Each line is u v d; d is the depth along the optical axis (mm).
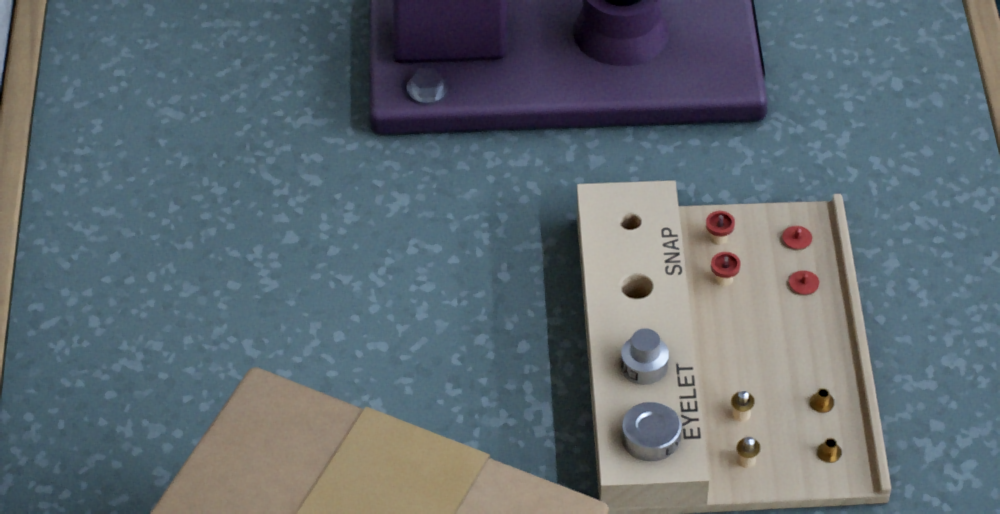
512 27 1085
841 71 1087
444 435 959
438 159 1054
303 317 998
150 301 1003
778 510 935
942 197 1038
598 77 1065
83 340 990
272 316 998
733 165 1050
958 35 1102
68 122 1070
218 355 985
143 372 980
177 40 1102
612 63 1069
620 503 927
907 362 981
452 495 842
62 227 1030
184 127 1067
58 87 1084
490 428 961
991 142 1059
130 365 982
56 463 950
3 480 945
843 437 949
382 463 851
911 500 937
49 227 1030
